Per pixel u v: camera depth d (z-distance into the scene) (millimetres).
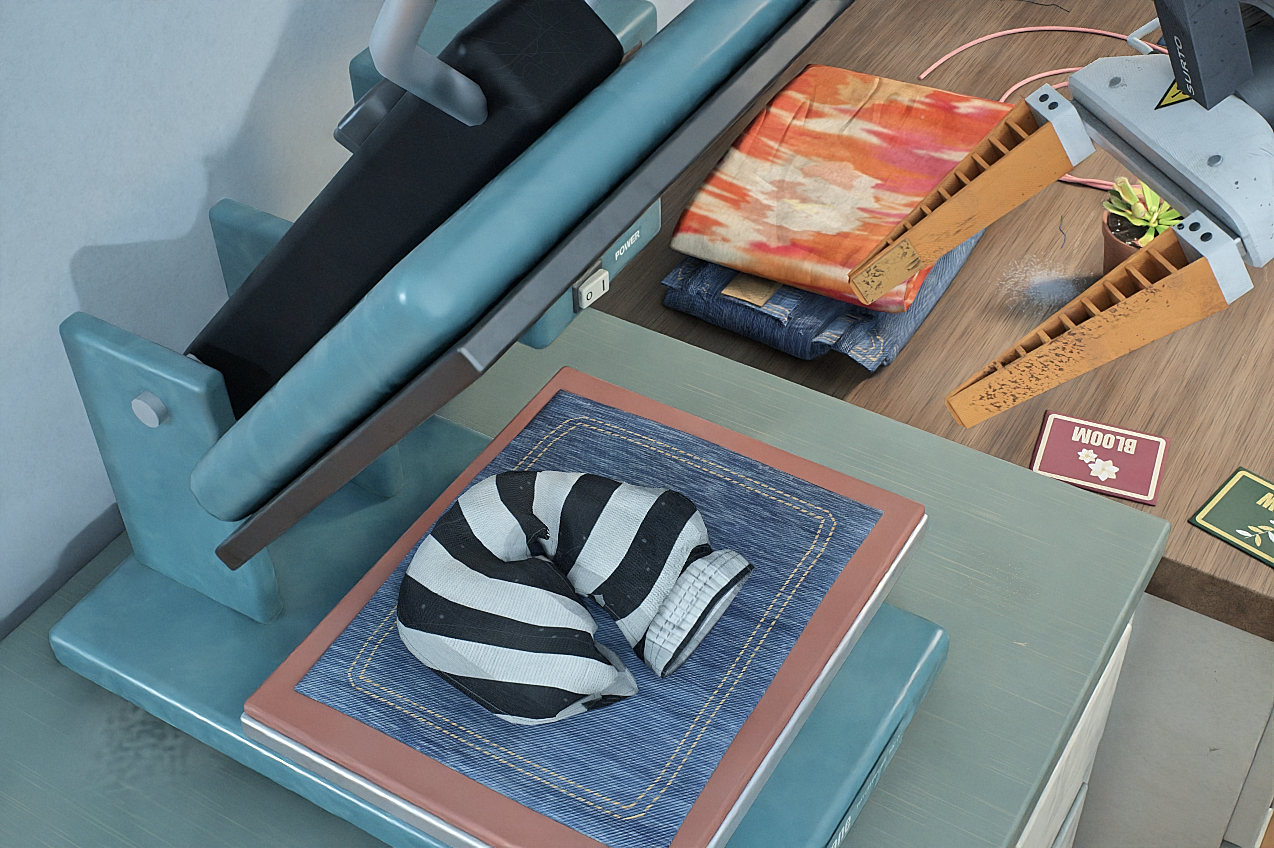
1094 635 859
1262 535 958
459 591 726
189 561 824
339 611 755
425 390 499
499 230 505
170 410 742
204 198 929
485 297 498
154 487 796
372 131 616
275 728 715
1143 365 1069
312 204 648
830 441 969
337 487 561
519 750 695
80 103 826
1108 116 715
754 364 1081
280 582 848
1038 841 891
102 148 849
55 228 840
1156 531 910
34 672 861
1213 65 665
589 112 545
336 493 893
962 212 744
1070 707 826
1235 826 1090
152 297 920
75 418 900
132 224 887
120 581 852
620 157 544
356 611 755
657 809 672
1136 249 1063
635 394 856
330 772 707
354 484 898
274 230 799
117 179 866
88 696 849
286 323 702
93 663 820
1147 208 1098
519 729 703
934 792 793
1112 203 1099
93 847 784
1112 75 721
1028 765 802
